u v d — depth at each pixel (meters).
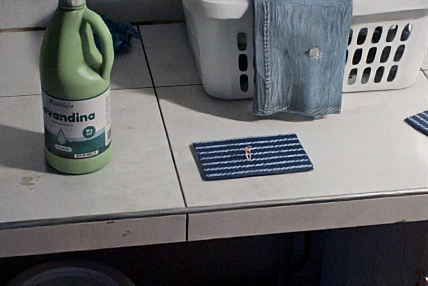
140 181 1.706
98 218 1.624
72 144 1.679
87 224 1.624
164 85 1.968
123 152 1.775
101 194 1.673
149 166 1.742
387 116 1.899
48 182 1.696
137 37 2.114
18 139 1.799
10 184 1.688
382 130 1.858
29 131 1.821
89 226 1.627
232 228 1.680
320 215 1.697
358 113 1.904
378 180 1.728
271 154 1.770
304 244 2.551
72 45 1.604
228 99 1.923
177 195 1.676
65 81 1.618
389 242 2.033
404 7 1.831
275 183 1.712
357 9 1.817
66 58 1.606
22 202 1.648
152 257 2.518
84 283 1.974
